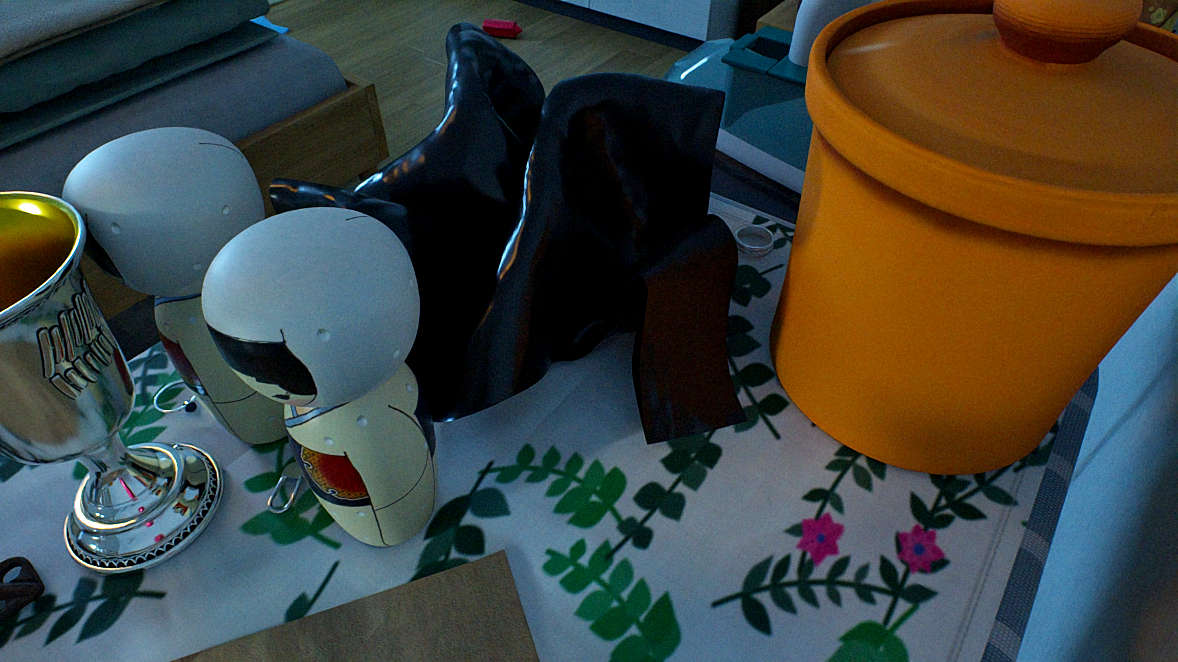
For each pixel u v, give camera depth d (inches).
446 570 10.70
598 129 13.82
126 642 10.03
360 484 9.35
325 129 60.79
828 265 10.68
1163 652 10.50
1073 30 8.40
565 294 13.34
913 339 10.05
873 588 10.50
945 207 8.35
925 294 9.48
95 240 8.78
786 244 16.23
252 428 11.84
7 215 8.95
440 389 12.80
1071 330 9.27
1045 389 10.27
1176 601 10.90
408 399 9.37
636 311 13.44
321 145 61.15
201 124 54.26
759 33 18.94
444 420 11.69
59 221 8.82
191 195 8.86
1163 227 7.71
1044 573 18.54
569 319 13.62
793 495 11.61
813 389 12.14
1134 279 8.66
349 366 7.66
